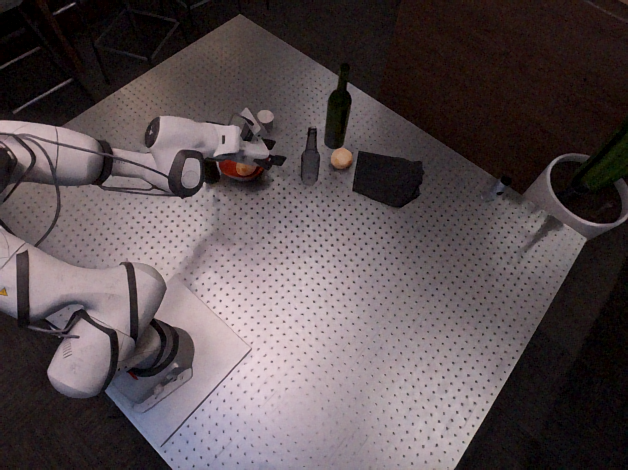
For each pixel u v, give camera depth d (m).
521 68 1.451
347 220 1.191
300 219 1.184
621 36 1.164
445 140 1.973
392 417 0.948
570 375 1.703
